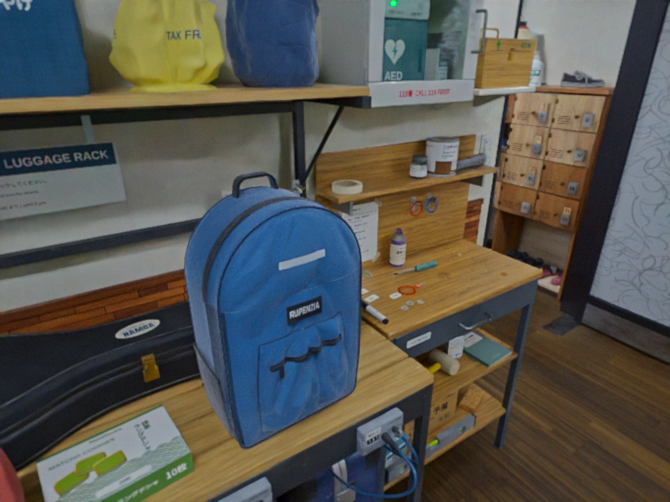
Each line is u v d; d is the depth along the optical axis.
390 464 1.492
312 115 1.230
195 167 1.098
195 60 0.777
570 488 1.662
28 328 1.004
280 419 0.733
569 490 1.654
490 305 1.383
